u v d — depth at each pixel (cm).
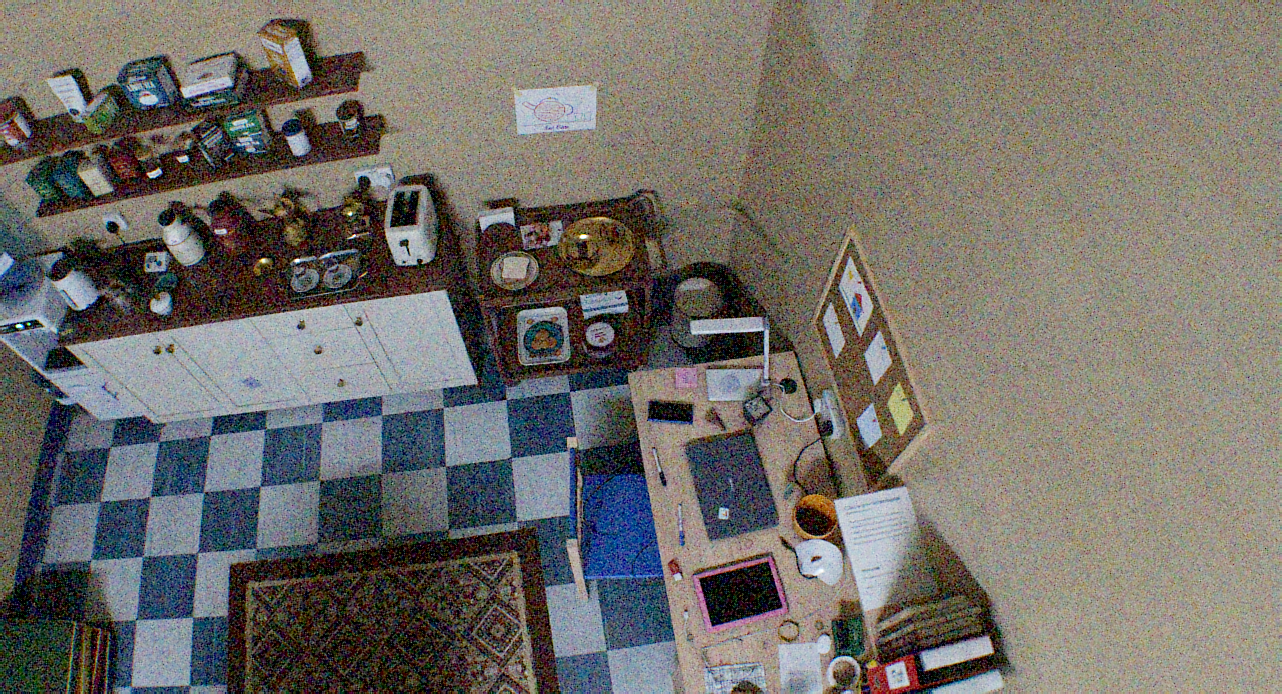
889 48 155.8
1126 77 86.7
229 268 263.3
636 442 319.4
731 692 194.9
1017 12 107.8
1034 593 124.7
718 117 269.2
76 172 217.5
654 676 265.4
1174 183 81.7
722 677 197.3
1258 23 63.2
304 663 263.5
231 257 265.1
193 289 257.9
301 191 265.2
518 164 274.7
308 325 266.9
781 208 254.8
